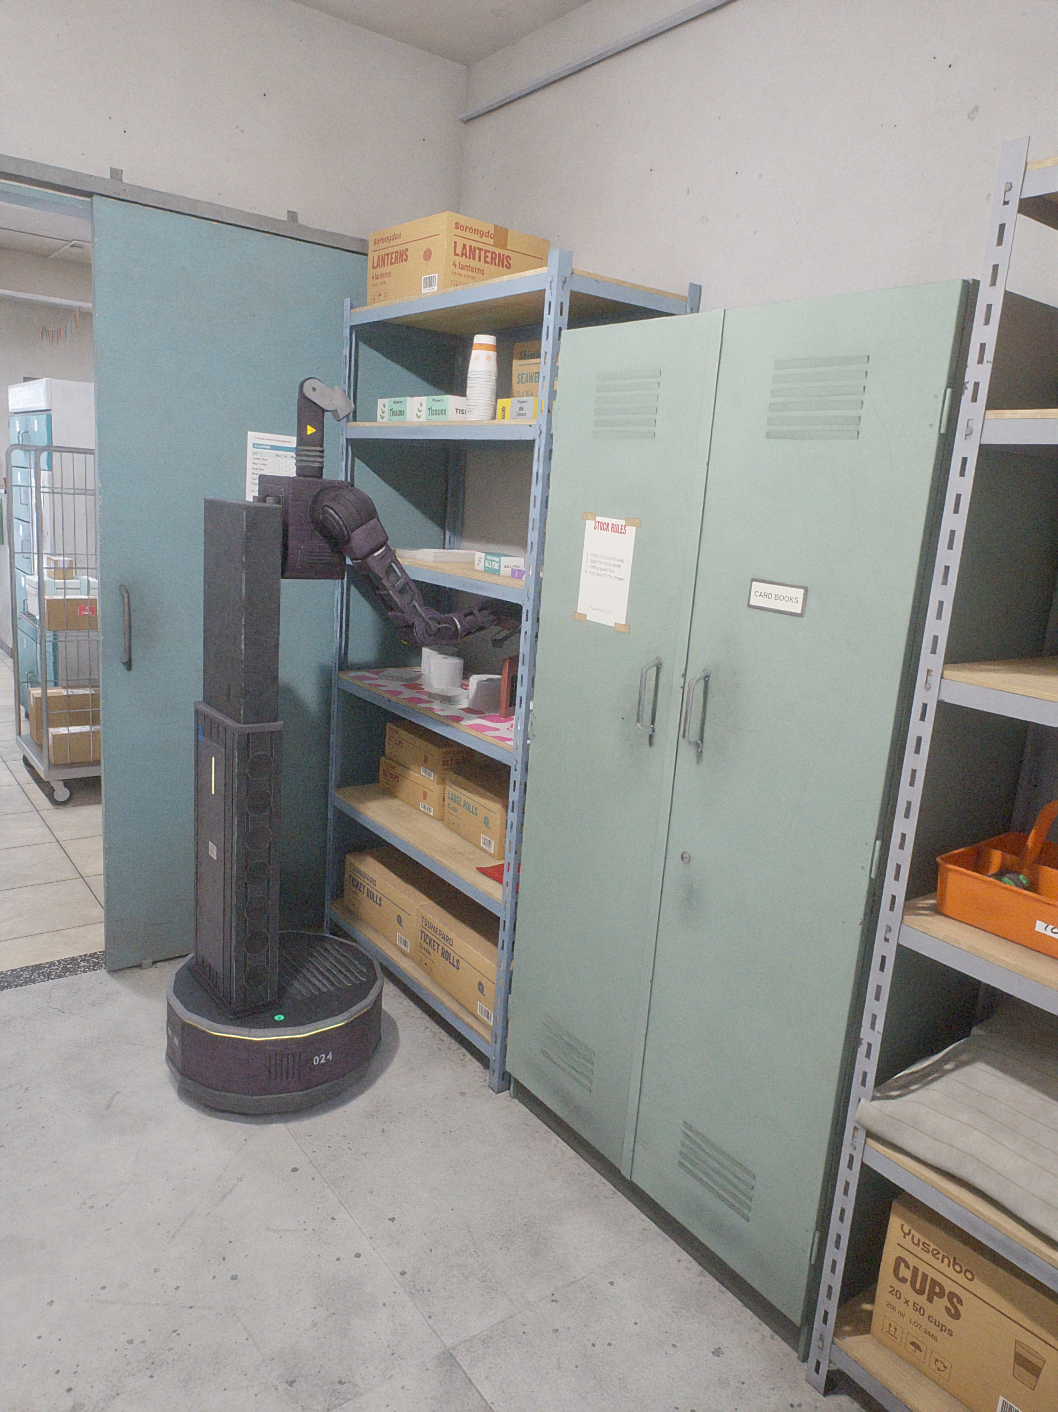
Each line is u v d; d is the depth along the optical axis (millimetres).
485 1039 2473
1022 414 1300
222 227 2616
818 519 1564
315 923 3244
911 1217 1585
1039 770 1723
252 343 2727
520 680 2243
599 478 1978
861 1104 1565
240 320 2694
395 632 3190
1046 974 1334
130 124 2477
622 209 2478
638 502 1892
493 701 2620
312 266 2780
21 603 5297
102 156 2456
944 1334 1556
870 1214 1772
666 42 2322
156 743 2805
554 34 2642
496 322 2751
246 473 2793
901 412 1436
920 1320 1586
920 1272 1579
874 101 1901
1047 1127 1452
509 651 3002
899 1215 1601
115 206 2457
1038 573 1640
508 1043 2383
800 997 1657
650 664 1859
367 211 2885
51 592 4383
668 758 1868
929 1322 1574
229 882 2202
